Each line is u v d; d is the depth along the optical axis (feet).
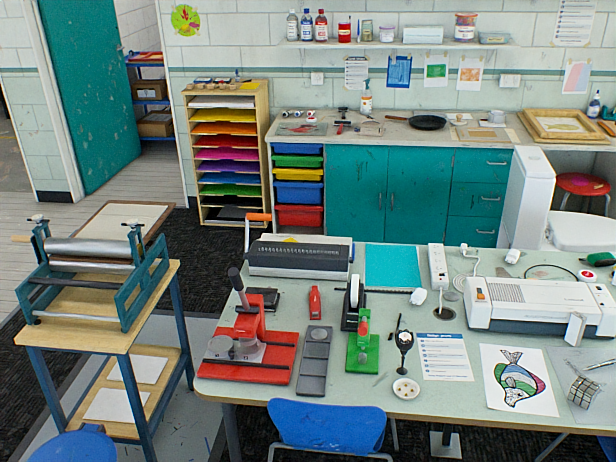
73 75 12.948
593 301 5.506
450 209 10.362
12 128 19.255
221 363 5.252
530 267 6.654
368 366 5.199
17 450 7.090
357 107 11.401
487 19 10.168
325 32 10.236
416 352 5.415
